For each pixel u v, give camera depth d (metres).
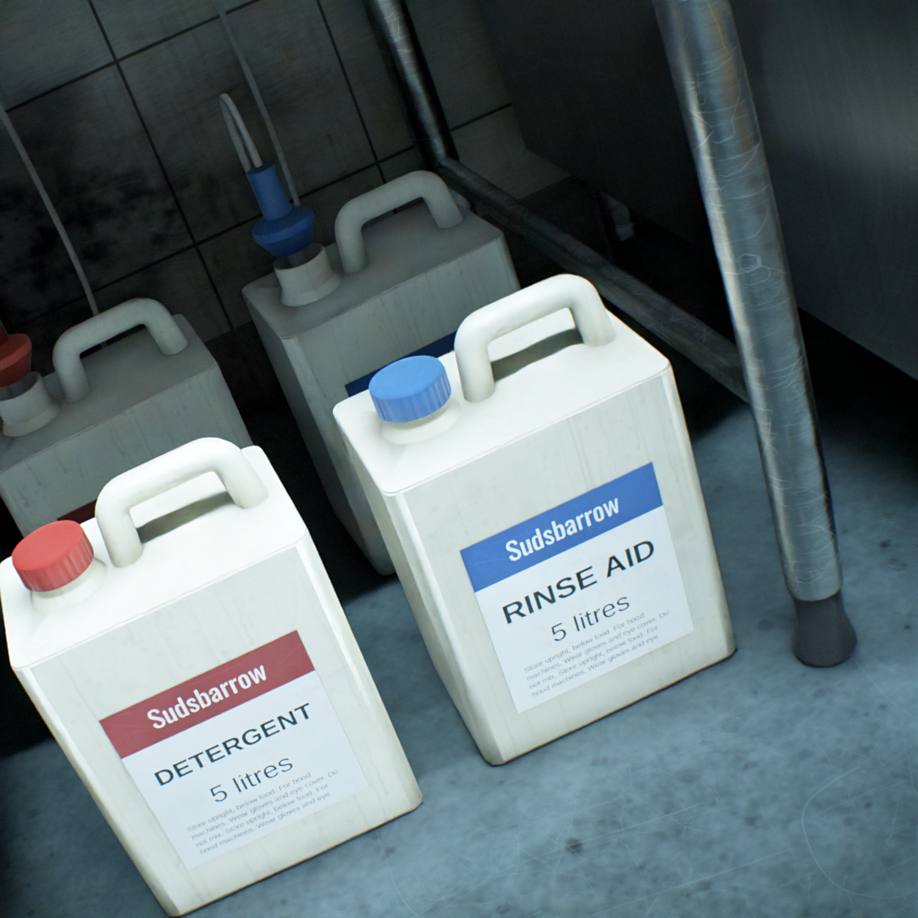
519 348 0.877
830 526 0.808
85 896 0.945
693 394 1.178
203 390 1.028
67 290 1.351
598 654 0.875
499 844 0.847
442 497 0.800
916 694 0.809
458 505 0.805
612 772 0.861
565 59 1.143
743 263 0.720
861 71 0.719
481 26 1.328
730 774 0.820
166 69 1.281
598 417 0.797
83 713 0.807
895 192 0.742
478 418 0.826
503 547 0.823
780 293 0.727
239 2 1.269
